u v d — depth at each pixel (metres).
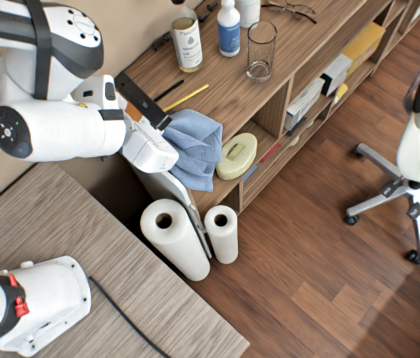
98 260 0.824
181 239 0.902
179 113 0.811
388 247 1.545
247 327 1.469
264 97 0.899
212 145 0.833
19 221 0.867
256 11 0.933
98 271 0.816
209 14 1.000
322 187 1.654
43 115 0.491
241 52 0.950
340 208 1.616
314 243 1.569
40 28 0.444
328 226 1.591
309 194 1.646
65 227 0.856
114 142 0.605
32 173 0.909
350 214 1.513
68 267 0.813
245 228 1.609
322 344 1.432
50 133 0.495
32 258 0.835
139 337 0.763
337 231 1.581
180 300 0.784
